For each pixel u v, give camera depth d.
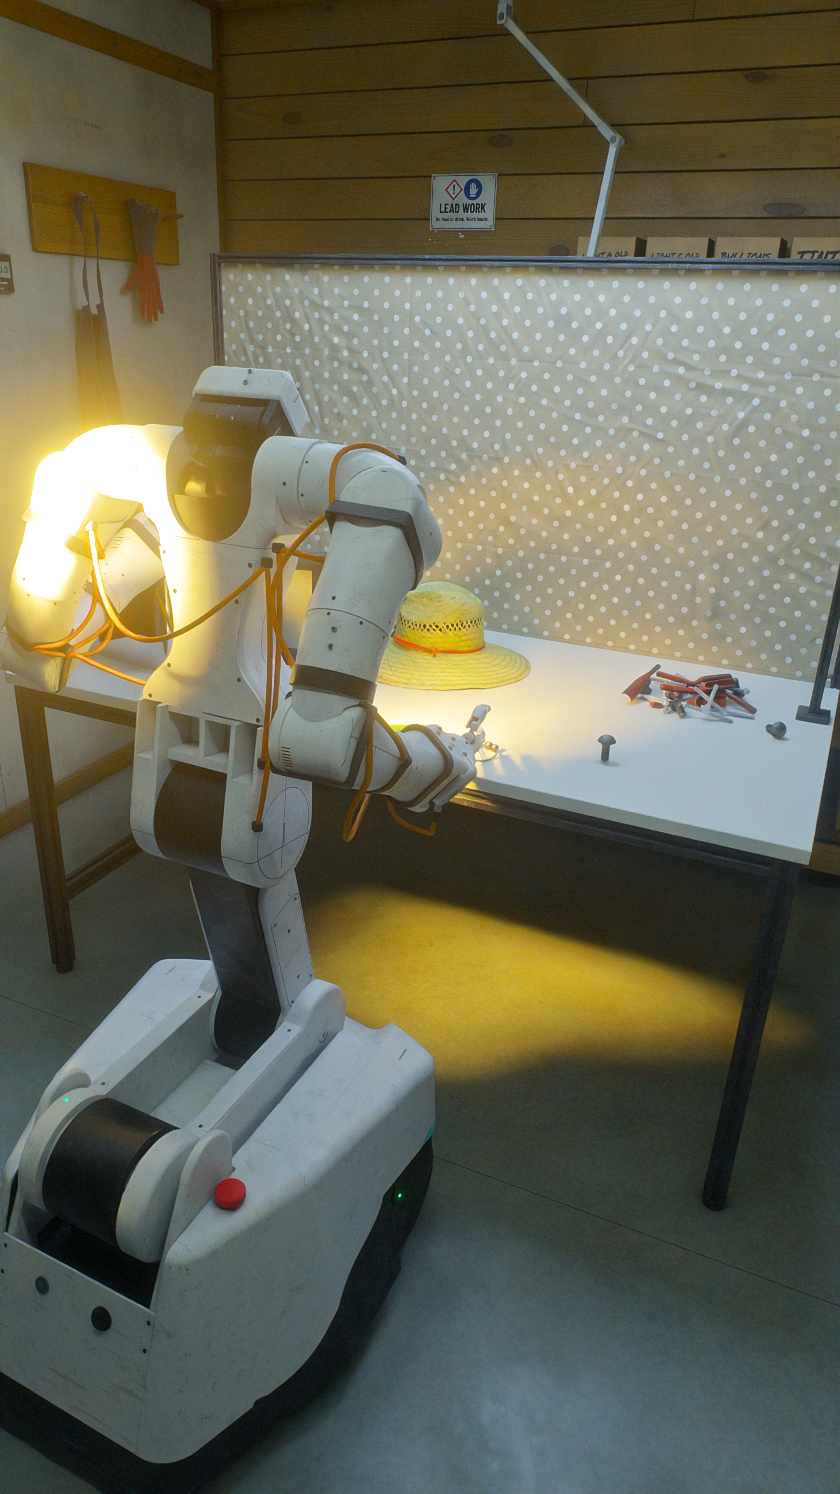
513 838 2.967
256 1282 1.265
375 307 2.215
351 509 1.048
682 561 2.128
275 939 1.411
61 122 2.577
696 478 2.056
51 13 2.479
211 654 1.220
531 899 2.656
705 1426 1.395
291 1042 1.453
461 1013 2.209
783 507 2.005
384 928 2.506
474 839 2.953
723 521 2.064
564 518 2.204
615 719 1.869
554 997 2.272
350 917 2.547
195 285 3.199
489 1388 1.434
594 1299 1.571
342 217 3.112
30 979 2.269
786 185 2.606
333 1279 1.355
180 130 2.995
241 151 3.169
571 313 2.044
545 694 1.982
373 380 2.278
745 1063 1.612
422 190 2.985
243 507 1.158
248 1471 1.321
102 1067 1.480
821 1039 2.169
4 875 2.678
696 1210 1.736
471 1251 1.645
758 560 2.062
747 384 1.953
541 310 2.067
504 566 2.305
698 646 2.179
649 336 1.997
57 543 1.275
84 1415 1.257
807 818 1.514
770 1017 2.232
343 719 0.998
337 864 2.791
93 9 2.602
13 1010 2.167
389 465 1.086
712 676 1.966
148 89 2.840
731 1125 1.667
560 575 2.255
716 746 1.764
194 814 1.264
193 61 2.988
